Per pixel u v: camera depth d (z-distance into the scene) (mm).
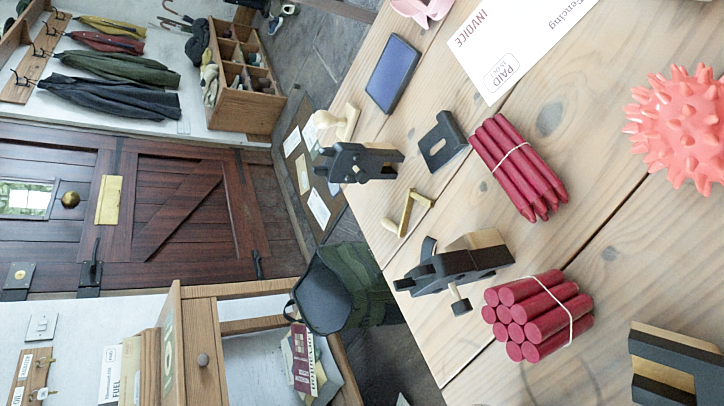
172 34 3412
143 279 1448
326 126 593
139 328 1256
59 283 1298
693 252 232
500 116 374
